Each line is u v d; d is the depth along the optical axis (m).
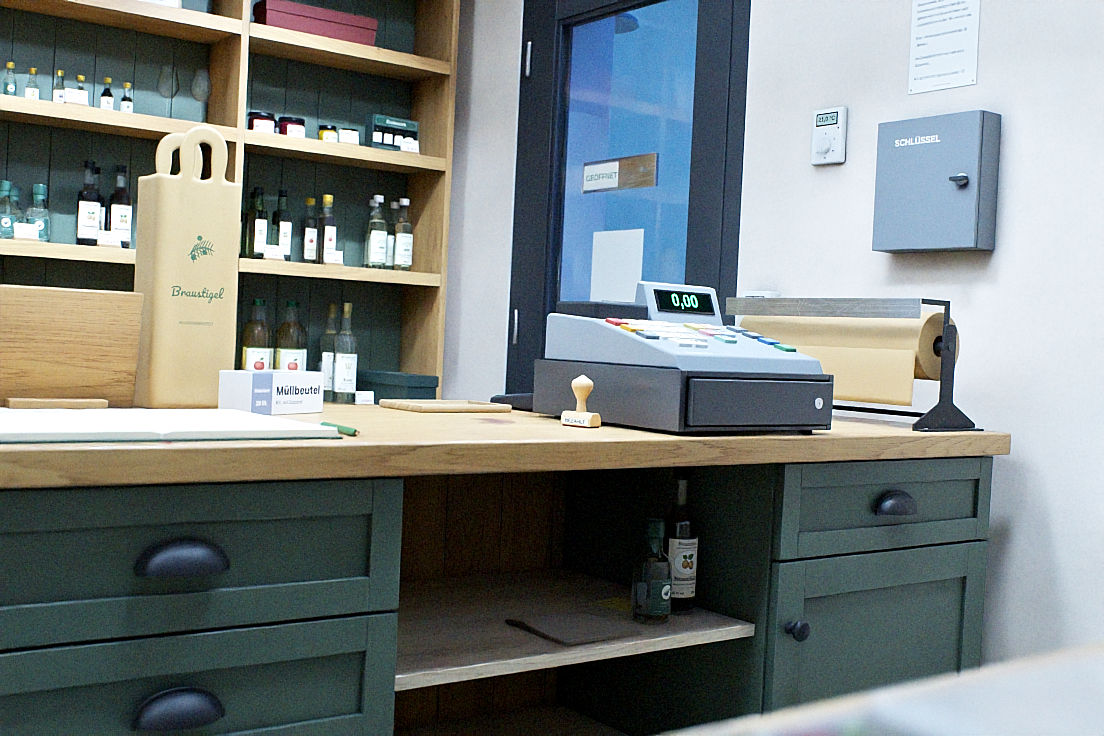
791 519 1.856
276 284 3.685
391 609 1.465
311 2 3.706
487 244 3.710
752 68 2.821
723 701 1.930
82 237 3.163
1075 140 2.165
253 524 1.341
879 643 2.014
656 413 1.753
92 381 1.704
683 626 1.840
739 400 1.767
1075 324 2.159
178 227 1.732
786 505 1.848
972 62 2.339
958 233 2.280
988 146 2.267
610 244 3.263
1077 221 2.159
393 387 3.619
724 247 2.886
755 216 2.803
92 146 3.338
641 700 2.090
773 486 1.857
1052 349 2.194
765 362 1.842
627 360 1.821
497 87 3.686
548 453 1.546
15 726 1.198
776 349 1.938
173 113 3.469
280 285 3.693
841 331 2.263
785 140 2.733
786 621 1.861
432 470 1.444
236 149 3.344
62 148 3.290
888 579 2.007
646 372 1.773
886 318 2.202
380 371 3.785
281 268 3.442
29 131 3.236
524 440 1.527
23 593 1.197
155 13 3.189
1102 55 2.126
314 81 3.725
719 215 2.899
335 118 3.774
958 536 2.119
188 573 1.262
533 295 3.509
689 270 2.980
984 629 2.293
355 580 1.412
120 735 1.263
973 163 2.256
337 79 3.771
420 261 3.863
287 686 1.375
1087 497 2.133
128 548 1.259
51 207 3.281
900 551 2.023
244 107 3.351
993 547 2.282
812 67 2.672
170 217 1.722
